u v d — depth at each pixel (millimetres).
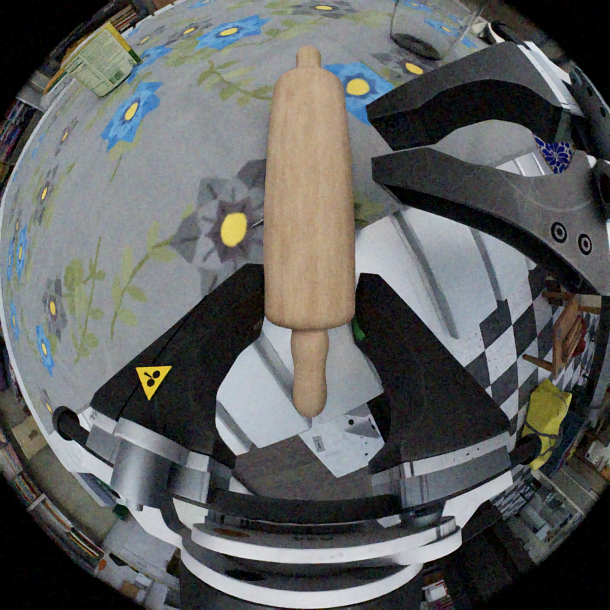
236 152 109
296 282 82
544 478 709
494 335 857
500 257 123
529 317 850
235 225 117
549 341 865
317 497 929
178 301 124
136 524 808
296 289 82
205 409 57
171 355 56
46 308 125
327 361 128
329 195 80
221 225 119
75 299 124
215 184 118
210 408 62
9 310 127
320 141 77
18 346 132
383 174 61
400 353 71
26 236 117
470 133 113
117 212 119
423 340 69
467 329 127
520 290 838
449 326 134
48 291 124
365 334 90
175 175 118
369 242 122
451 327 131
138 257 122
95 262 122
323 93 75
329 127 78
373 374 129
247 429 132
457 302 125
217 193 118
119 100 107
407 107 52
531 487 831
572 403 802
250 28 102
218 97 104
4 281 122
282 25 97
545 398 743
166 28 91
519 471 986
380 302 83
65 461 154
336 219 82
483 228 59
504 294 125
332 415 131
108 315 125
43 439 466
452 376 57
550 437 597
